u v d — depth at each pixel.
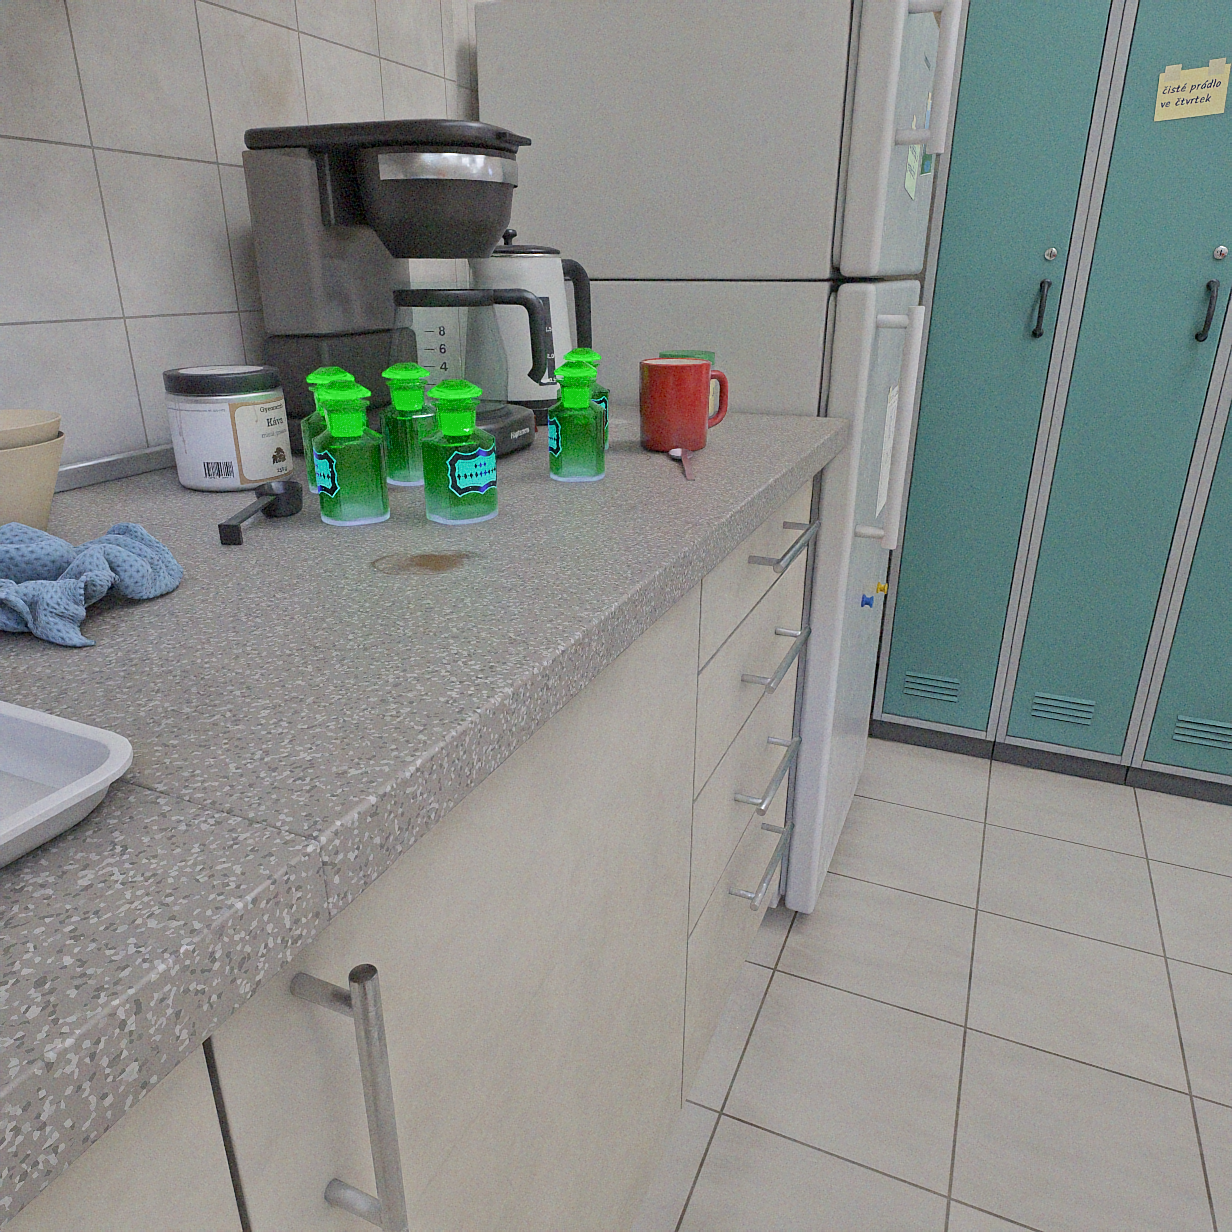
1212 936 1.575
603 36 1.224
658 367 0.979
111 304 0.873
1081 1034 1.374
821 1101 1.264
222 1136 0.372
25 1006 0.253
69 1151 0.247
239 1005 0.301
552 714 0.494
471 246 0.915
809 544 1.355
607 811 0.713
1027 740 2.071
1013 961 1.519
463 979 0.532
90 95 0.824
